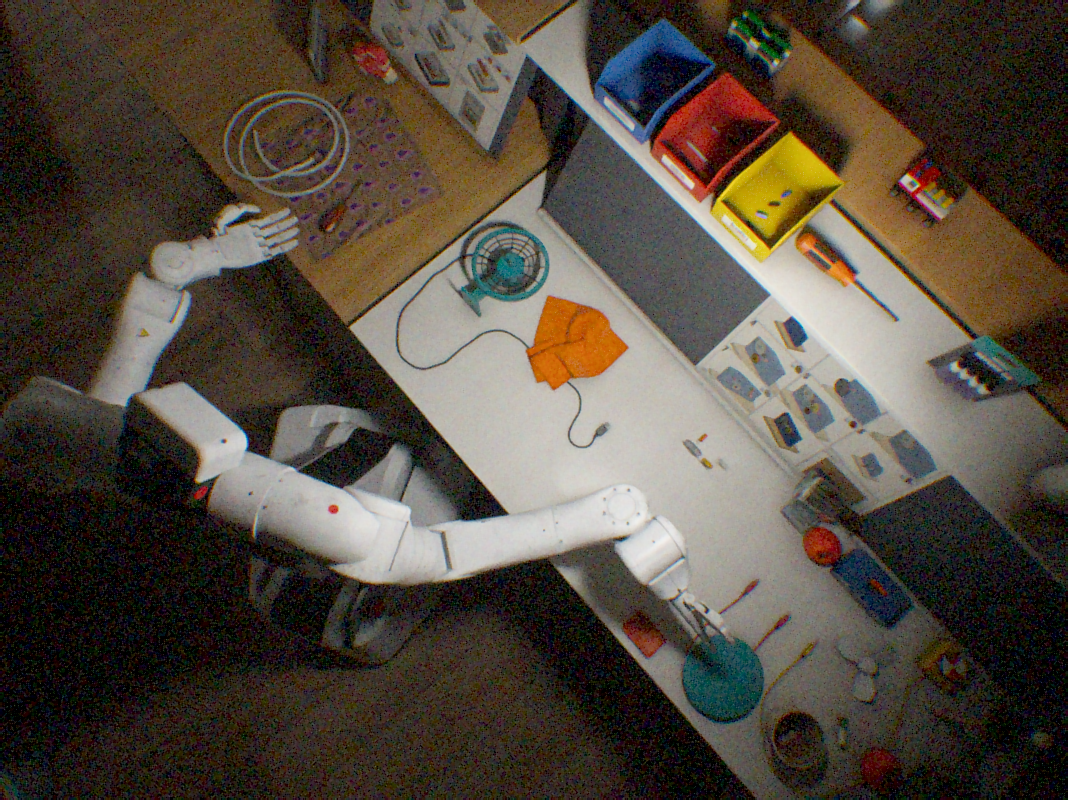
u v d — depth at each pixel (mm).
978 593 1169
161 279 1150
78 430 803
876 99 1506
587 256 1404
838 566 1265
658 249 1279
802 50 1024
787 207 964
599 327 1356
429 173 1460
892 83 1515
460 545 1061
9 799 1687
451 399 1355
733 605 1272
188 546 2012
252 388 2116
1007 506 878
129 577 1992
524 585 1992
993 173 1468
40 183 2266
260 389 2115
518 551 1059
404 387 1360
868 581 1243
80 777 1874
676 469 1327
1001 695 1225
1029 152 2304
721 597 1275
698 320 1296
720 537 1299
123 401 1126
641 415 1349
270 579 1547
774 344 1208
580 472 1325
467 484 1678
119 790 1868
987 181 1463
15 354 2137
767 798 1201
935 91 2354
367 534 811
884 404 916
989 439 896
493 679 1936
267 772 1881
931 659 1217
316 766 1885
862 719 1229
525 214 1442
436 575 1052
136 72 1514
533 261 1354
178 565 2001
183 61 1520
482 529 1069
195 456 736
